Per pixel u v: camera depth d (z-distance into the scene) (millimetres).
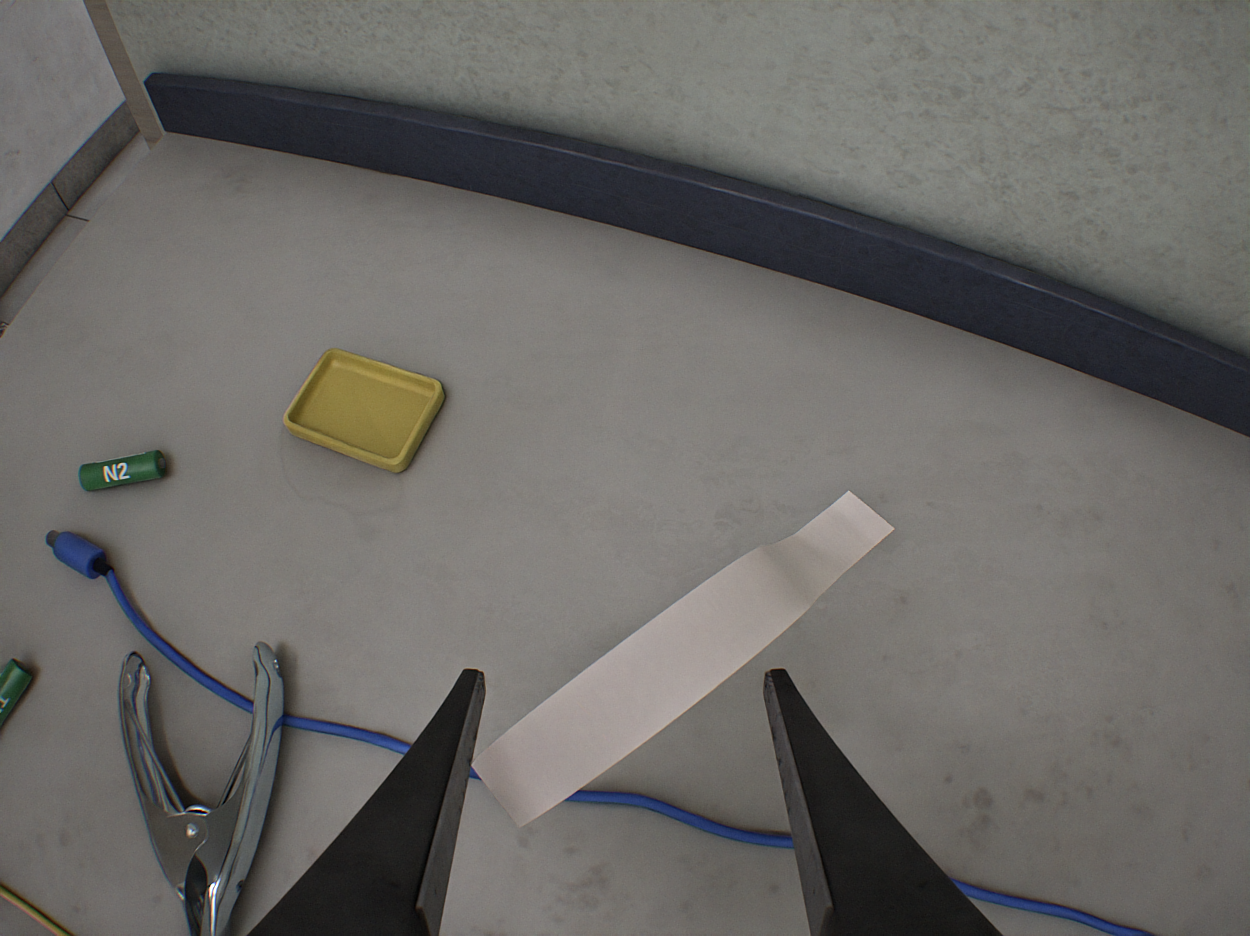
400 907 119
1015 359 443
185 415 424
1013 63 324
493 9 400
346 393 427
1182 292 383
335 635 367
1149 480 406
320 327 452
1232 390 397
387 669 360
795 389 432
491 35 415
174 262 479
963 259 412
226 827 298
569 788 167
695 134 430
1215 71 279
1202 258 360
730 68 386
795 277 468
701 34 375
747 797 334
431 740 163
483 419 423
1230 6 252
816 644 367
